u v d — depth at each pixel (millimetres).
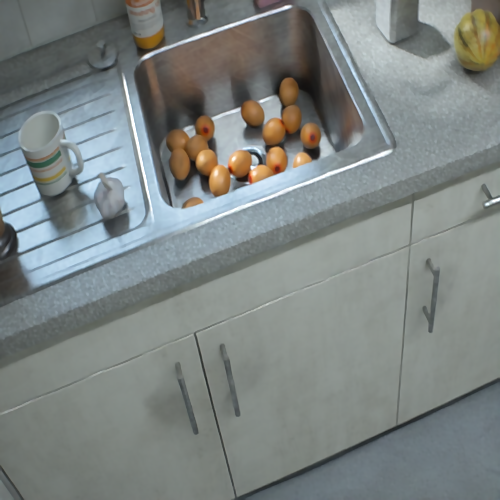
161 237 1189
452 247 1469
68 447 1398
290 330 1436
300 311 1410
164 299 1242
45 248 1199
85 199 1250
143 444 1489
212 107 1566
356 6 1484
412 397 1804
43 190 1243
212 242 1184
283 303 1374
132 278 1154
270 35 1514
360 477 1967
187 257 1170
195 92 1527
